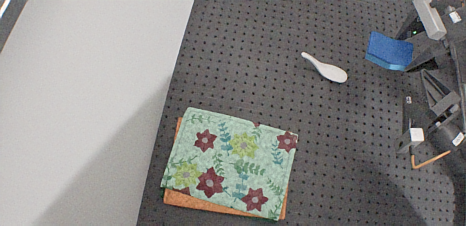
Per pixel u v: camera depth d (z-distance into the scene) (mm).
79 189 337
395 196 641
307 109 705
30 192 237
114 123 420
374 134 687
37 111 234
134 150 535
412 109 549
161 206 630
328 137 684
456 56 756
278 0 807
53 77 250
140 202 627
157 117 661
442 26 405
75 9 261
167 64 662
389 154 672
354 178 654
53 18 230
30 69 215
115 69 389
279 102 709
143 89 527
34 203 245
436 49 443
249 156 636
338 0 821
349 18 795
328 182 651
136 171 567
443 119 473
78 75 295
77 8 264
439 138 456
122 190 499
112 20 347
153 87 588
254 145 644
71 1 251
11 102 198
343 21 791
